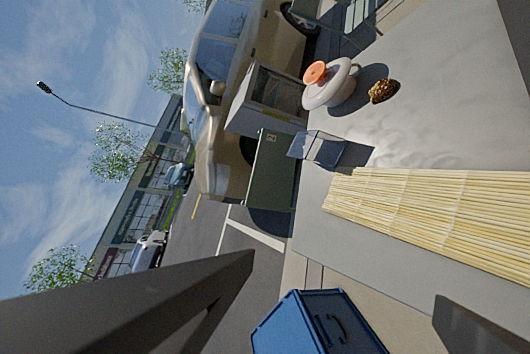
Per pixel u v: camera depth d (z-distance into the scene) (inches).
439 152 8.51
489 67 7.96
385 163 10.68
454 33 9.75
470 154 7.54
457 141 8.06
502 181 6.30
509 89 7.18
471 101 8.11
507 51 7.62
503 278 5.83
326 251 12.23
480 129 7.53
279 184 23.26
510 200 6.03
